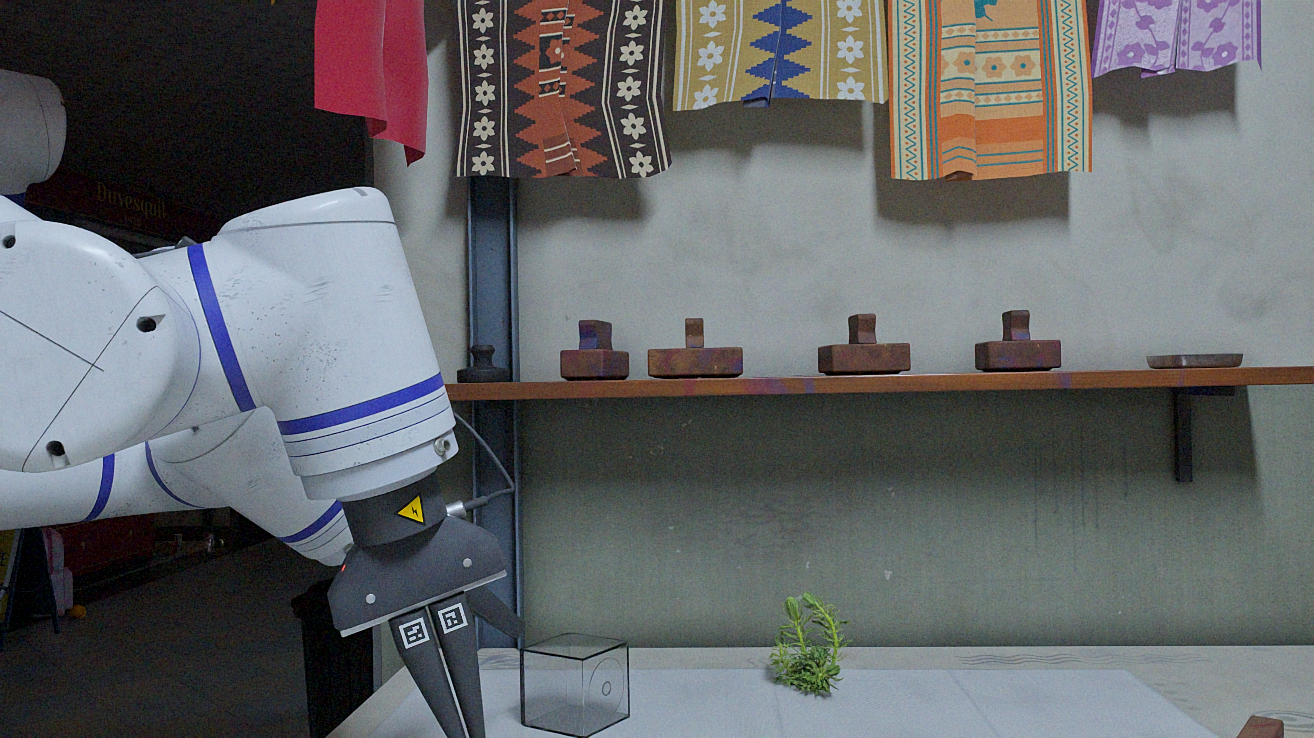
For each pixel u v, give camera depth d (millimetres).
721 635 1348
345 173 6491
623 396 1201
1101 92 1326
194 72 4345
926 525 1332
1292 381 1151
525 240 1373
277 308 575
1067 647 1295
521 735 1011
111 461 773
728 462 1351
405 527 623
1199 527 1310
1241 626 1304
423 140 1251
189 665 4404
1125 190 1322
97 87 4531
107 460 771
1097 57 1262
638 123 1289
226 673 4270
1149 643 1312
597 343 1244
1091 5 1329
